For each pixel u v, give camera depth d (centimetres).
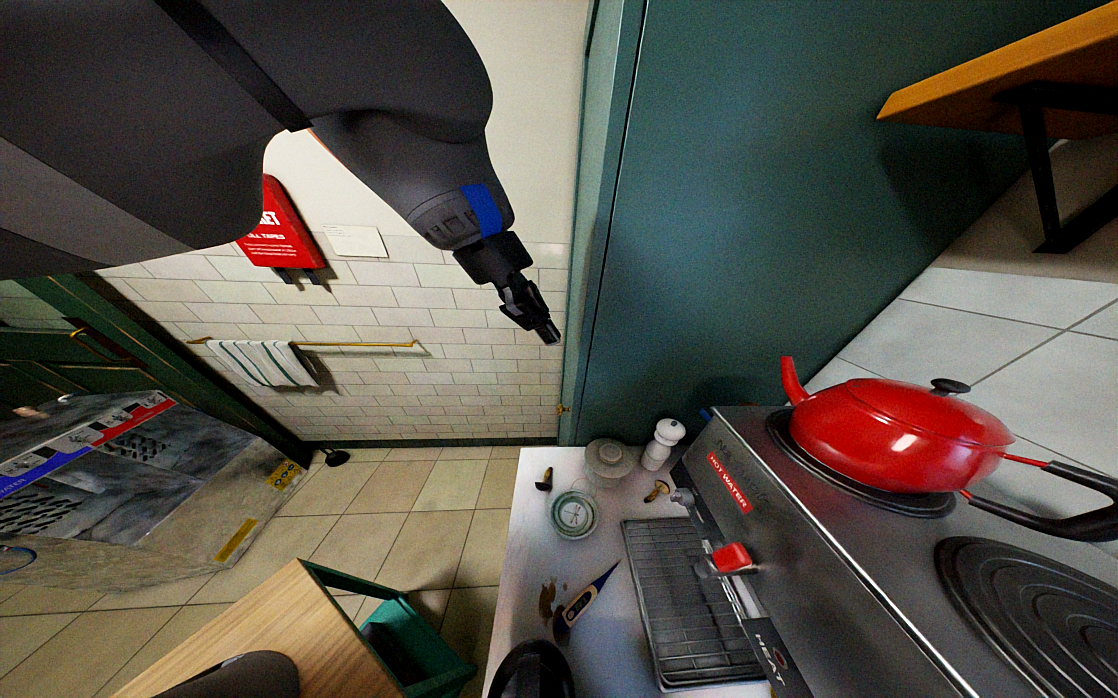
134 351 80.8
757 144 24.9
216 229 14.0
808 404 27.4
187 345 90.7
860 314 39.8
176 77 9.7
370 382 108.2
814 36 20.4
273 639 39.0
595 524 43.5
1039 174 21.2
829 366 46.2
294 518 107.8
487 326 92.2
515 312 24.2
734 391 51.3
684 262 32.5
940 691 14.3
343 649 38.4
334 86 11.8
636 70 21.2
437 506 115.2
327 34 10.9
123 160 10.2
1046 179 21.3
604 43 30.2
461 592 88.4
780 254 32.5
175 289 77.1
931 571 17.9
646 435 61.0
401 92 13.3
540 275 80.4
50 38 8.2
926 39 20.9
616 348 41.8
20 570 64.8
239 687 31.5
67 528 71.4
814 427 25.5
